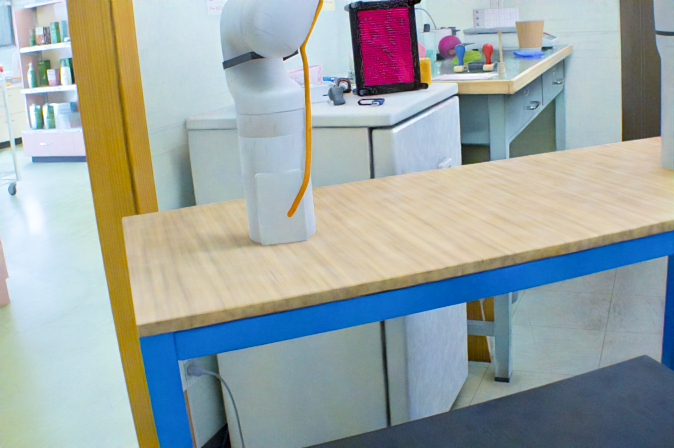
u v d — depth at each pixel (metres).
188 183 1.587
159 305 0.802
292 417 1.592
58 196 4.691
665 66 1.191
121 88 1.364
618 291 2.480
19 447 1.782
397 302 0.846
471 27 3.061
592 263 0.923
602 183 1.161
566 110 2.997
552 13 2.916
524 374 1.990
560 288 2.559
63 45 5.734
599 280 2.594
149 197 1.447
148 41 1.441
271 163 0.964
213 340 0.787
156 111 1.476
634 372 1.437
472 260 0.865
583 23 2.878
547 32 2.944
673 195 1.059
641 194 1.079
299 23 0.930
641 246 0.944
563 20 2.906
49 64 6.074
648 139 1.478
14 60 7.506
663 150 1.232
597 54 2.888
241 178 1.482
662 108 1.221
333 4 2.237
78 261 3.300
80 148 5.775
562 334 2.205
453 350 1.769
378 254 0.914
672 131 1.201
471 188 1.195
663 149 1.232
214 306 0.788
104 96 1.375
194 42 1.587
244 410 1.641
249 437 1.657
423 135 1.494
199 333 0.780
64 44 5.727
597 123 2.960
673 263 1.560
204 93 1.631
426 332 1.555
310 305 0.812
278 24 0.910
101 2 1.323
